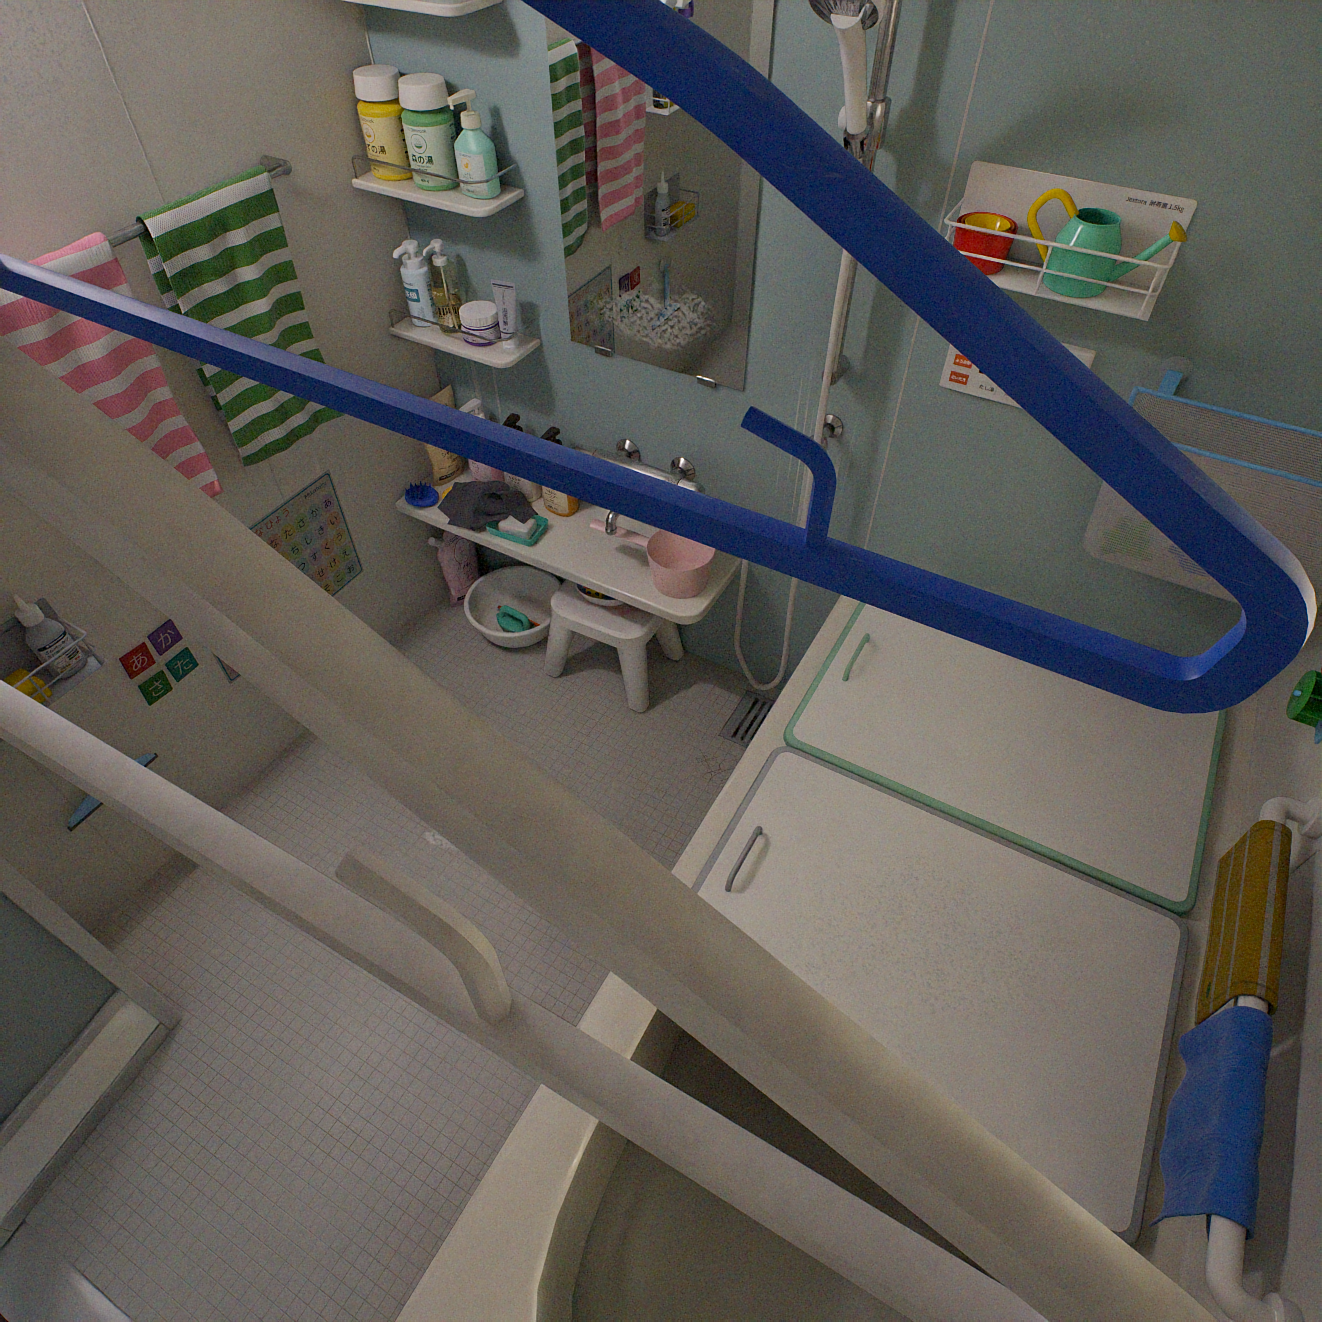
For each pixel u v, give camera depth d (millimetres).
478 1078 1606
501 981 99
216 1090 1592
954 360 1415
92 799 1646
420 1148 1529
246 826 1962
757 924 1247
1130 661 143
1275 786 1306
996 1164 63
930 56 1177
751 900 1272
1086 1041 1139
